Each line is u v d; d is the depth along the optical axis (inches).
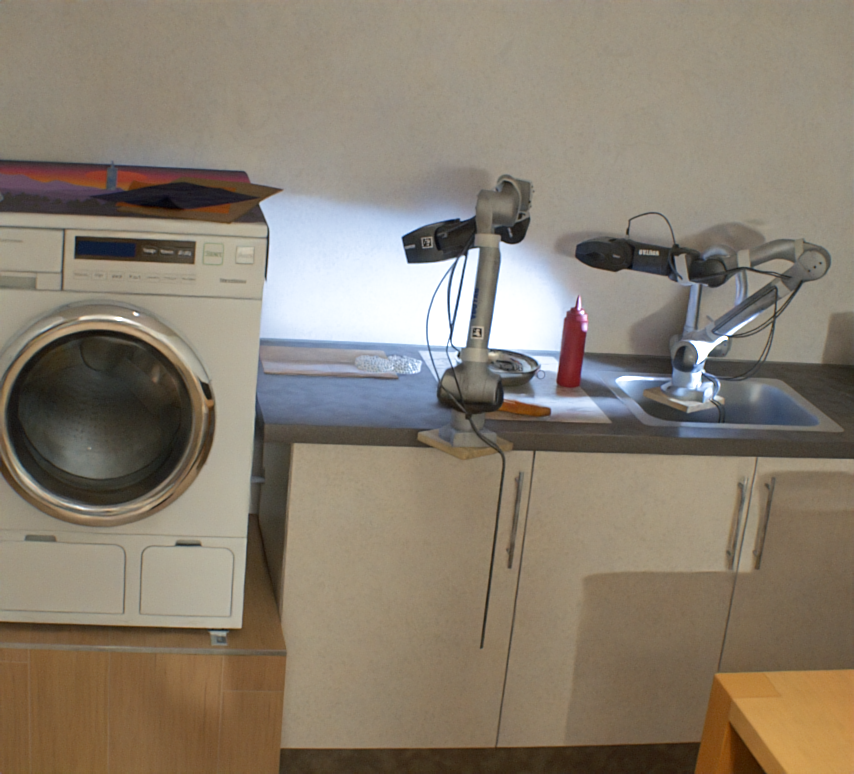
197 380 114.80
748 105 145.75
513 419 128.33
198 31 134.93
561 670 133.73
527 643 132.32
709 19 142.54
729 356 153.27
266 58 136.72
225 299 115.17
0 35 131.89
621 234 147.47
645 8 141.20
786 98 146.19
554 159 144.12
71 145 135.99
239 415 118.05
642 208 147.05
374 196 142.25
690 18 142.20
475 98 141.10
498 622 131.20
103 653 119.68
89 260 112.24
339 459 124.28
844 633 137.98
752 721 93.12
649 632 134.14
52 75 133.80
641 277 149.13
